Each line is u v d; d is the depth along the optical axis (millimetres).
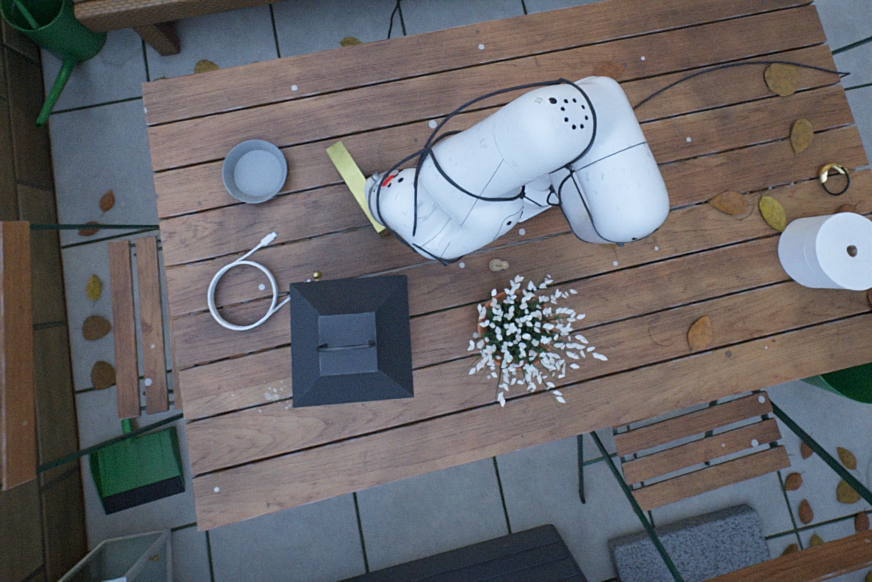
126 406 1205
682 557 1598
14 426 938
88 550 1561
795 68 1140
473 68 1101
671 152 1096
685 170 1091
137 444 1608
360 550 1600
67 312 1663
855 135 1126
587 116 553
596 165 594
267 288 1005
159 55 1813
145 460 1603
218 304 995
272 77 1073
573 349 1019
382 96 1080
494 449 982
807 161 1110
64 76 1647
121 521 1577
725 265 1063
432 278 1026
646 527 1109
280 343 990
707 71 1127
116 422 1619
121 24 1553
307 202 1036
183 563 1568
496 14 1909
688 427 1269
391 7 1891
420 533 1617
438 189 635
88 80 1785
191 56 1819
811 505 1697
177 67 1810
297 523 1602
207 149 1042
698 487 1248
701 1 1156
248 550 1583
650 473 1247
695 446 1263
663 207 589
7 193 1507
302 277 1012
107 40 1812
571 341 1022
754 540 1618
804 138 1115
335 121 1066
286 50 1843
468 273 1032
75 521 1532
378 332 760
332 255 1022
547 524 1634
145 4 1499
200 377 973
